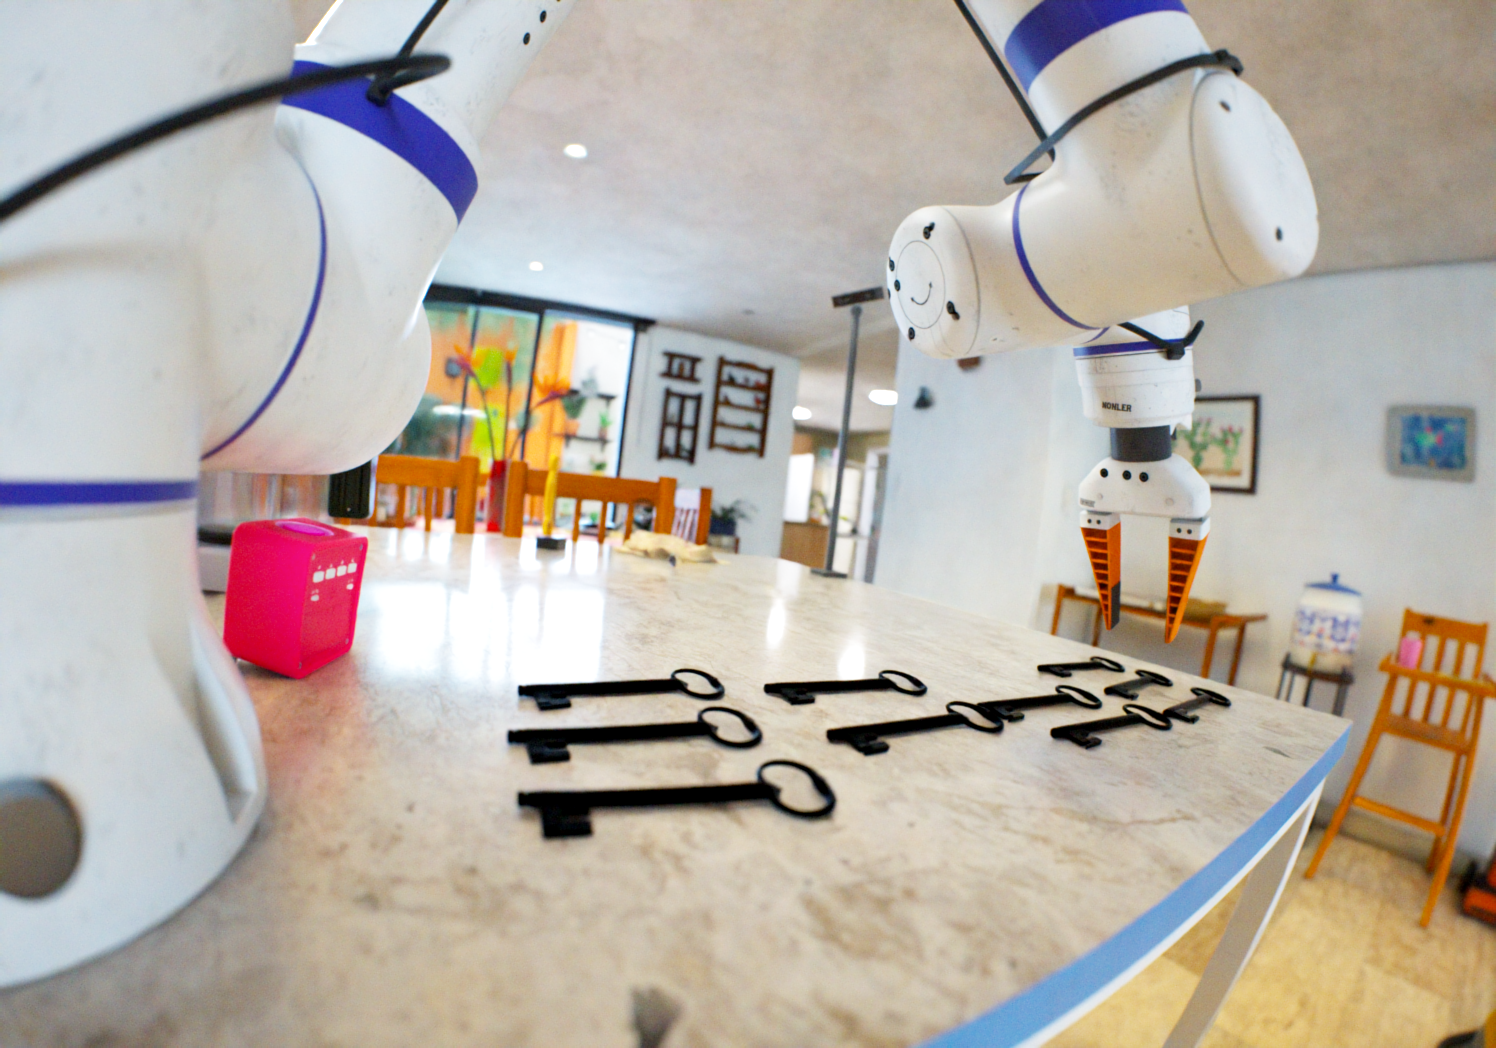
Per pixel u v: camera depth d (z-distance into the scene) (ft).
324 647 0.972
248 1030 0.235
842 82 4.642
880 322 12.078
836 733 0.992
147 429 0.336
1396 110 2.158
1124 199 0.640
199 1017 0.222
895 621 2.358
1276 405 6.060
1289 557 5.926
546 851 0.568
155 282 0.305
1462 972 1.837
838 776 0.857
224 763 0.454
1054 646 2.114
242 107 0.222
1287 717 1.225
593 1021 0.349
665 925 0.480
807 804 0.758
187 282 0.348
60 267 0.208
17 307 0.183
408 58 0.317
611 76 4.766
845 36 3.957
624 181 7.080
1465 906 2.450
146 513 0.353
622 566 3.176
